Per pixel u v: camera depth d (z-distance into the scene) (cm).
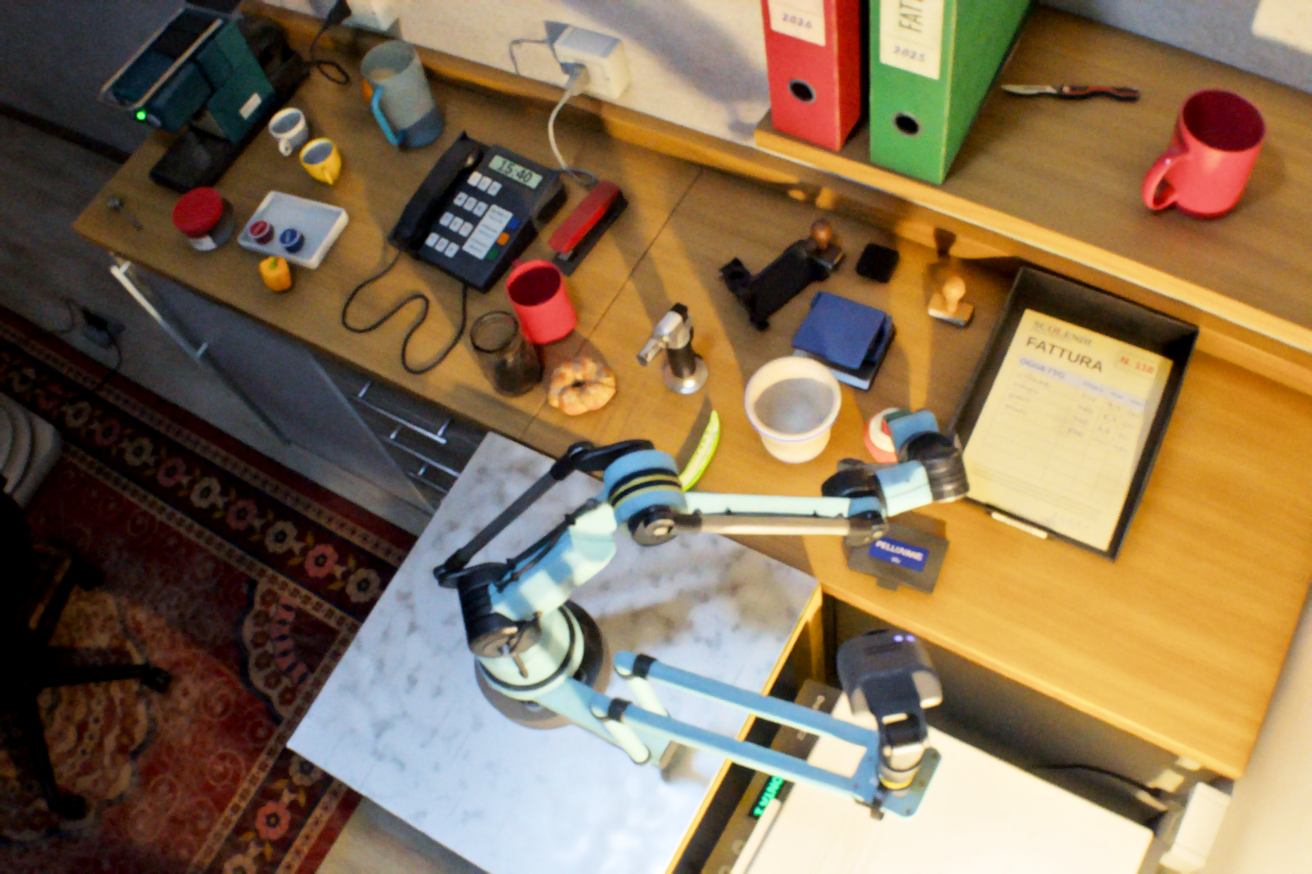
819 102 105.0
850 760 125.8
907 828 121.5
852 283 158.8
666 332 141.5
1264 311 95.4
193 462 269.7
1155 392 143.6
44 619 242.0
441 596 142.2
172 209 186.0
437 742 133.6
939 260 158.5
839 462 123.7
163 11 224.8
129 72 172.8
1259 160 102.9
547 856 125.7
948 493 114.1
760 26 142.8
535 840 126.7
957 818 121.1
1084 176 104.7
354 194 180.5
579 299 164.2
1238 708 124.8
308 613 246.8
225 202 184.5
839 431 148.7
